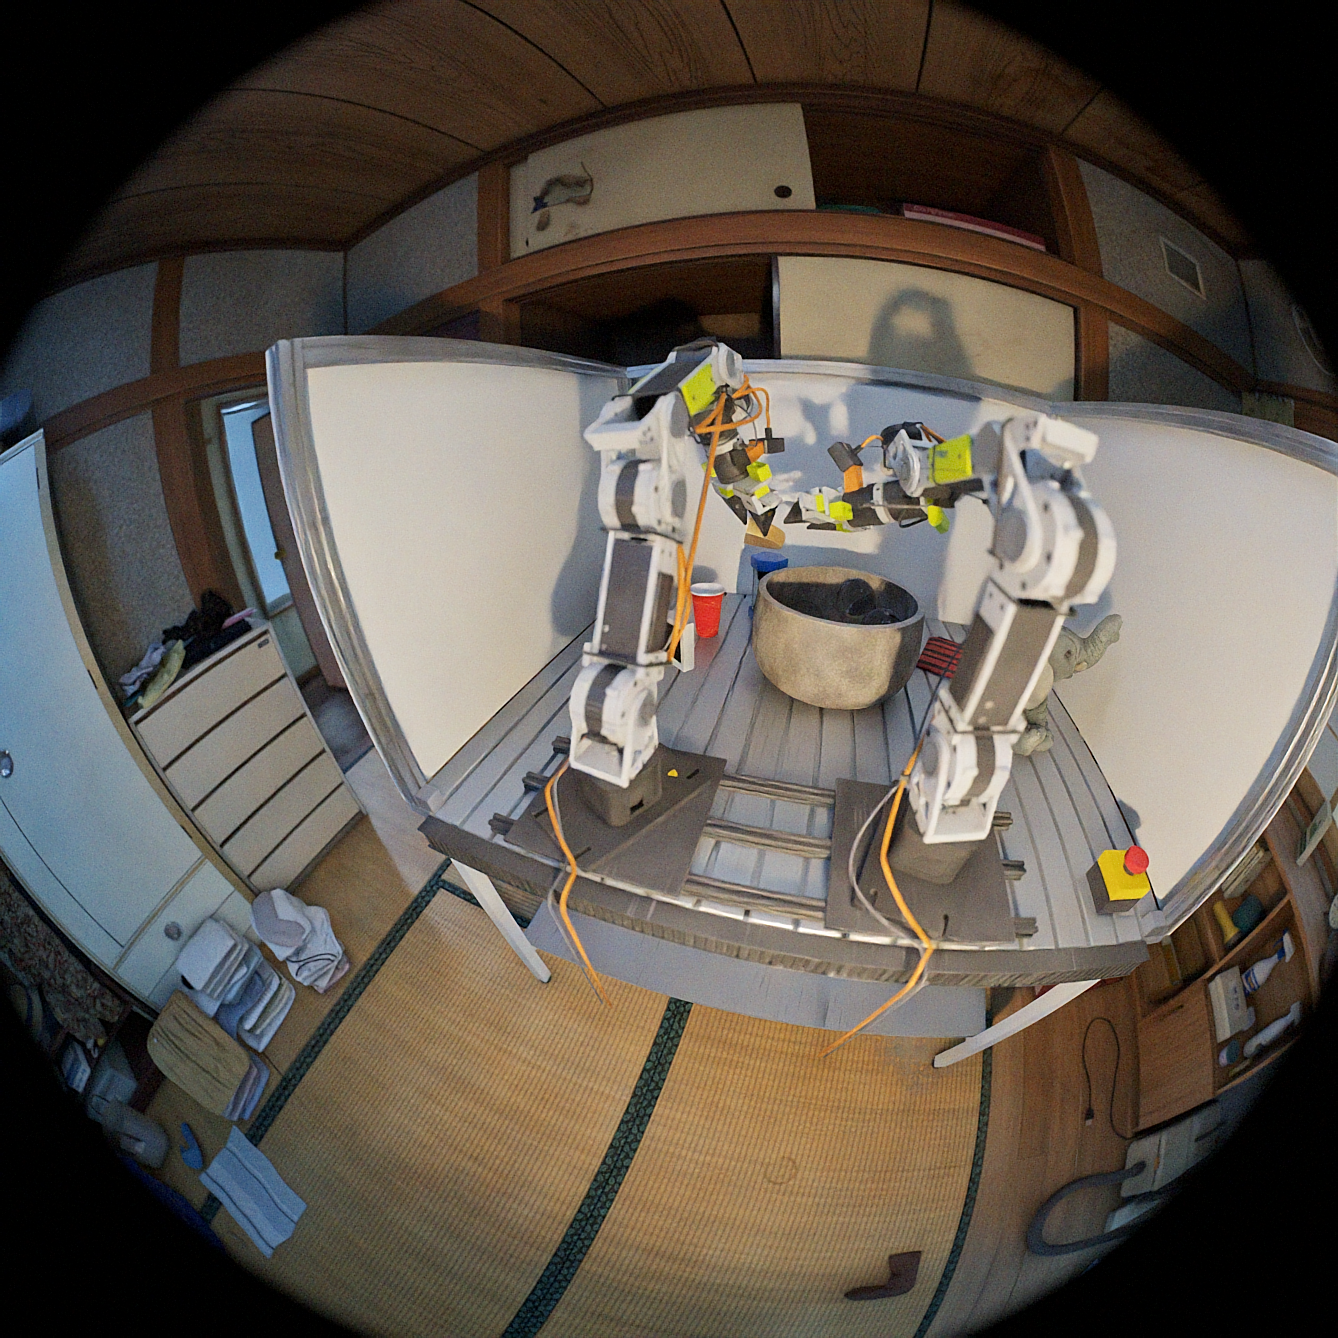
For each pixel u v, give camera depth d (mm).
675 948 868
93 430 353
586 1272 274
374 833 1390
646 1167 544
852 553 1044
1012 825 471
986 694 315
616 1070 767
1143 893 277
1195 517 283
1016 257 524
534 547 804
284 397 273
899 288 735
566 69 334
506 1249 301
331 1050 669
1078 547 198
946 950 351
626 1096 707
